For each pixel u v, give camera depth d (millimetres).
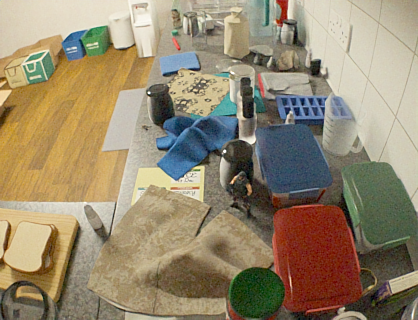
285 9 1139
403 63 471
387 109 562
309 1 965
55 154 2100
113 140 2153
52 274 473
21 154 2134
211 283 472
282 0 1118
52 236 514
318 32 935
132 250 526
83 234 558
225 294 457
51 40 3413
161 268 464
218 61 1031
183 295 460
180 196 612
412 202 476
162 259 475
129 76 2852
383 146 594
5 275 462
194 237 543
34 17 3196
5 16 3090
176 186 637
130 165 691
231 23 936
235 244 524
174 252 477
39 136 2283
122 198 621
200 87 902
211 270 447
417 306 255
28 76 2946
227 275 437
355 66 696
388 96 551
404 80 478
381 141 602
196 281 475
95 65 3140
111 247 532
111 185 1849
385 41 523
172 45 1165
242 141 585
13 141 2272
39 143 2215
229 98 852
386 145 580
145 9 2779
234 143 582
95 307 446
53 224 542
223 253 501
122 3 3236
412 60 437
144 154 714
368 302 415
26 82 3002
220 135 730
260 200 597
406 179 500
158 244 526
